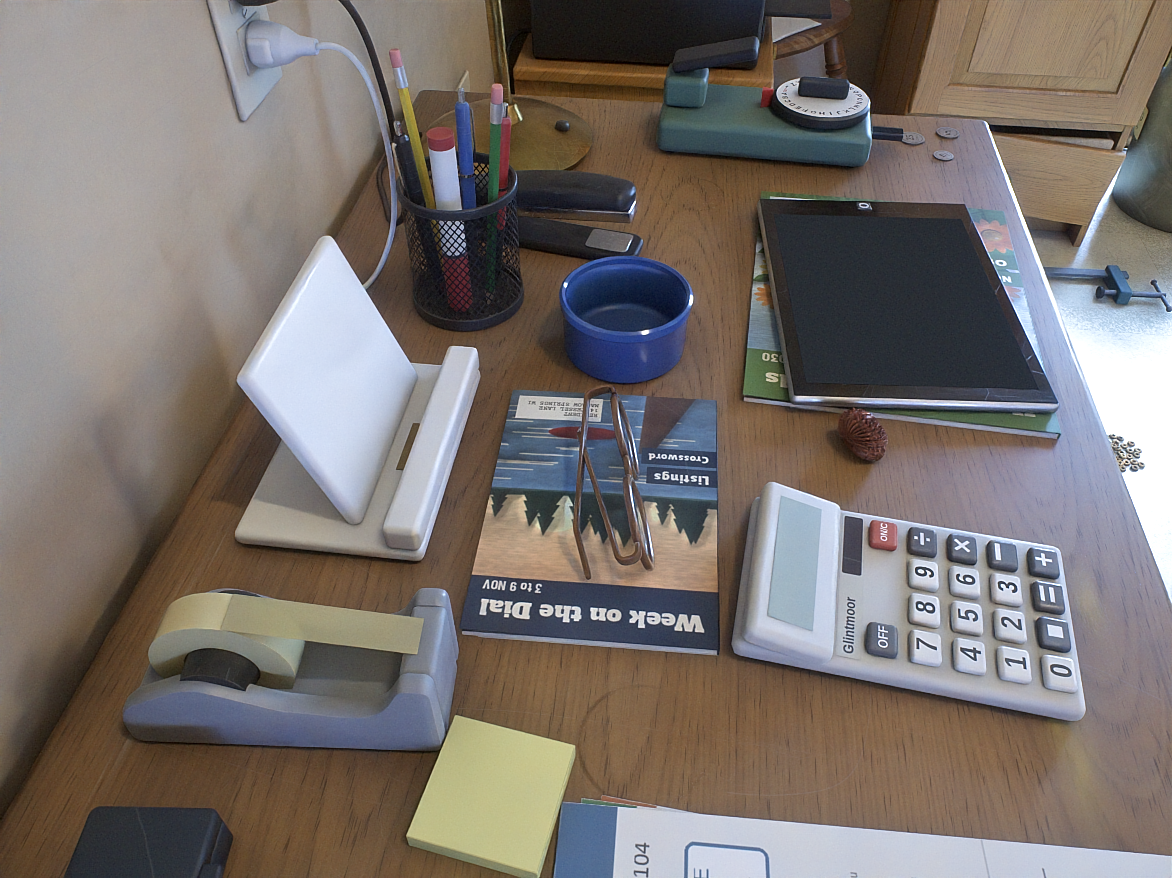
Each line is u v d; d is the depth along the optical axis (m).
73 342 0.462
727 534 0.533
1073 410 0.606
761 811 0.420
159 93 0.517
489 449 0.582
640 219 0.771
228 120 0.595
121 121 0.485
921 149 0.855
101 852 0.380
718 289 0.701
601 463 0.567
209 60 0.566
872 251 0.709
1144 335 1.870
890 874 0.397
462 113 0.622
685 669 0.471
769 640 0.456
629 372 0.616
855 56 2.302
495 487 0.555
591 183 0.697
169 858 0.378
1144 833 0.412
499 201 0.606
